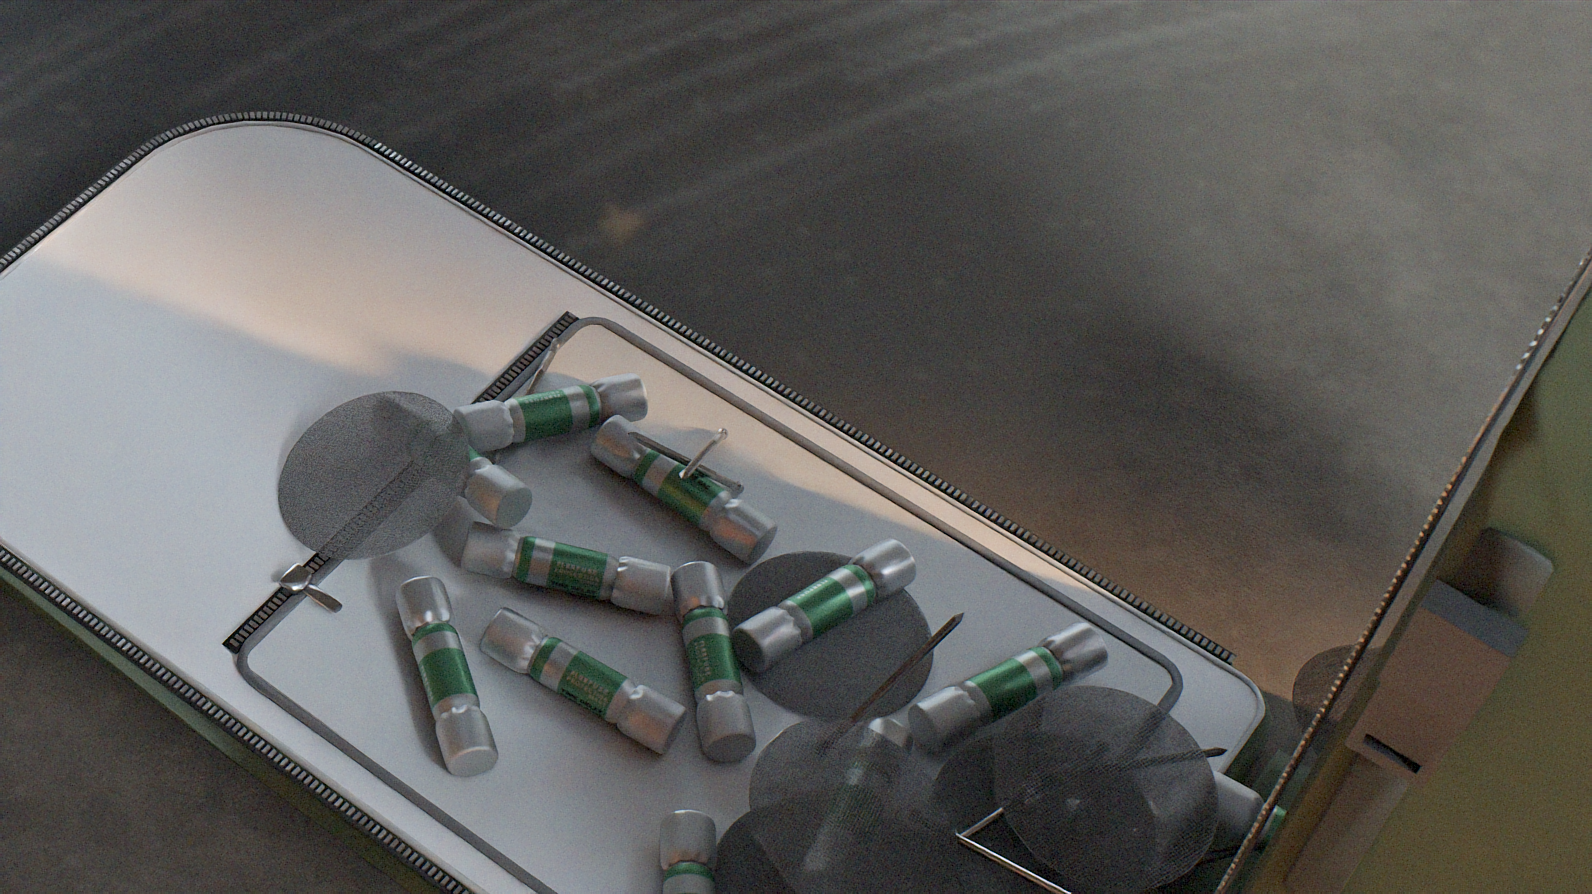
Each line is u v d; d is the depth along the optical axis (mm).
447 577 744
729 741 699
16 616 754
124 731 729
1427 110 894
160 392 788
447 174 868
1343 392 813
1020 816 685
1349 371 819
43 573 745
